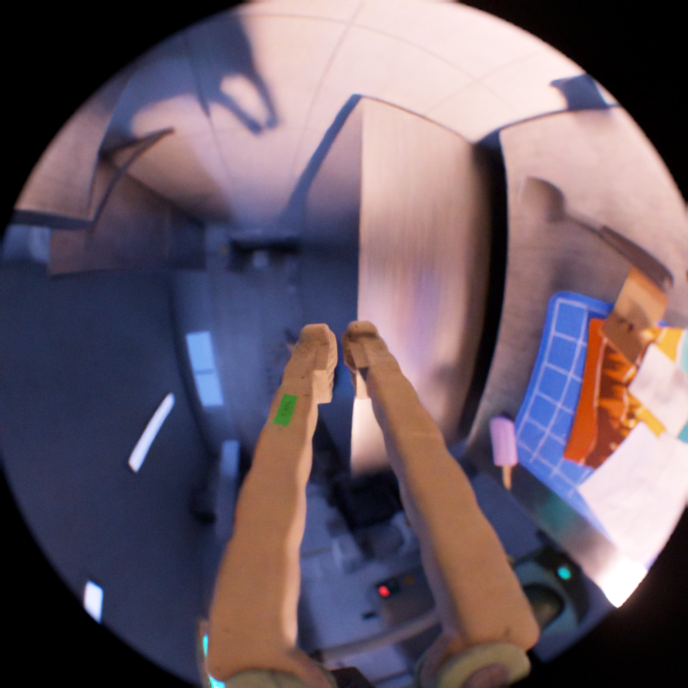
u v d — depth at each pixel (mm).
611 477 125
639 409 104
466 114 205
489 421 377
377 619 1041
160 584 656
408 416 67
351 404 362
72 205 59
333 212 360
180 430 2235
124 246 332
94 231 203
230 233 1301
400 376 86
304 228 681
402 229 279
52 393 428
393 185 251
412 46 78
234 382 2894
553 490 218
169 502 1456
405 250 292
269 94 180
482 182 290
